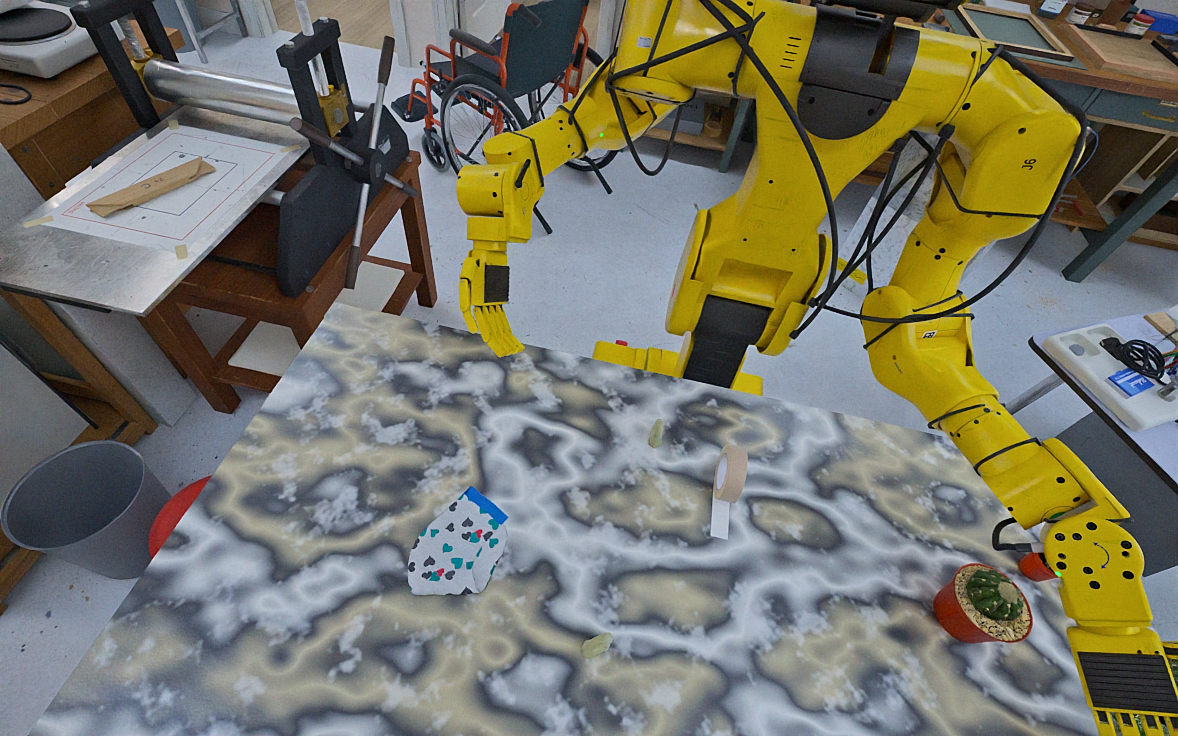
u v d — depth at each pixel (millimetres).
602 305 2289
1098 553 603
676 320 982
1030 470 662
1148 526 1733
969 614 737
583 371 1021
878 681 741
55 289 955
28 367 1393
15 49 1243
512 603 755
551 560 797
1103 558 600
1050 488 646
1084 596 604
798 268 854
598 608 762
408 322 1052
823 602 799
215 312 2056
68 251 1014
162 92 1273
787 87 632
